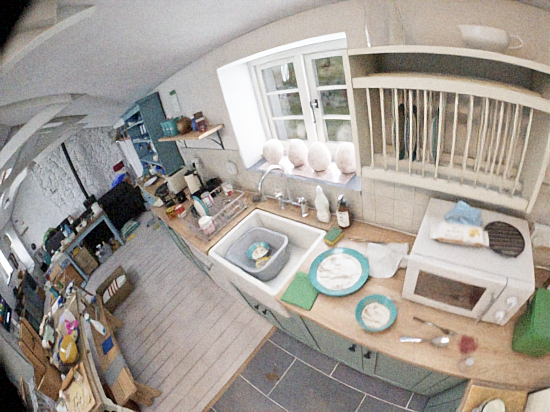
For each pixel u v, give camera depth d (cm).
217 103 133.8
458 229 66.2
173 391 118.7
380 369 99.3
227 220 142.1
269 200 159.2
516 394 38.1
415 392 102.4
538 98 33.3
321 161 129.0
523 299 50.9
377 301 82.2
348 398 118.3
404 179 69.9
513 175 66.9
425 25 54.9
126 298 202.7
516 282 51.6
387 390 118.3
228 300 198.6
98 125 363.4
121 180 337.5
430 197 94.6
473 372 53.3
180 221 157.0
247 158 157.5
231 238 138.2
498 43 36.3
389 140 90.7
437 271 65.8
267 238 147.8
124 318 177.7
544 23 29.0
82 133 346.7
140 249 280.7
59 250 205.3
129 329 166.2
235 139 146.3
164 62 111.5
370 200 114.8
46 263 261.2
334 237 116.0
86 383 50.5
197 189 182.3
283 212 145.2
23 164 105.8
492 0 35.9
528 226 72.1
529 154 51.4
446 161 80.9
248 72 136.3
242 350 155.8
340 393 122.2
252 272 117.3
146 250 276.8
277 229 150.0
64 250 185.6
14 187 119.8
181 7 54.9
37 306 135.3
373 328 73.2
